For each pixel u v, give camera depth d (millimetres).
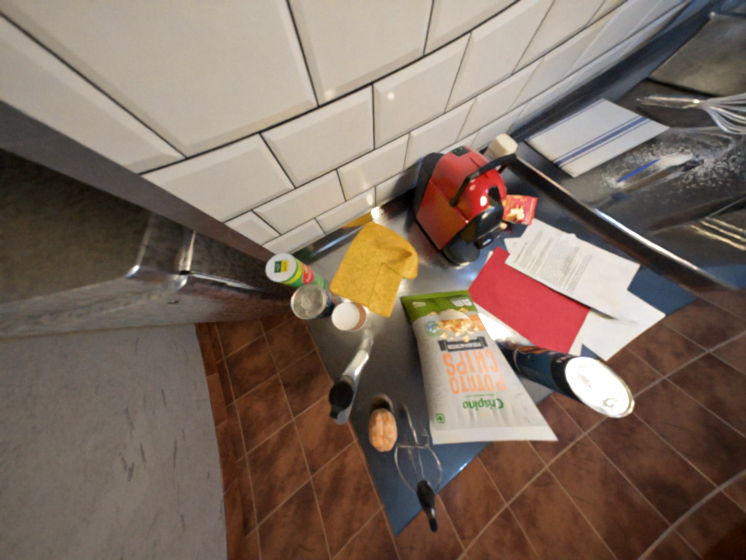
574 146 592
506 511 970
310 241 487
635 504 981
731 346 1182
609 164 567
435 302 423
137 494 786
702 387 1120
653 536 956
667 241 480
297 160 287
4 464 655
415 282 494
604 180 550
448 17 250
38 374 751
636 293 460
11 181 544
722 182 525
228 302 732
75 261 460
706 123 589
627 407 303
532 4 308
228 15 164
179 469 895
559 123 628
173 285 528
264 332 1311
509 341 434
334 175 353
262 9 170
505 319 450
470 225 371
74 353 825
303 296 386
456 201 361
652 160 561
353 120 283
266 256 448
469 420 292
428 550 942
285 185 313
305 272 382
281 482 1040
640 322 438
